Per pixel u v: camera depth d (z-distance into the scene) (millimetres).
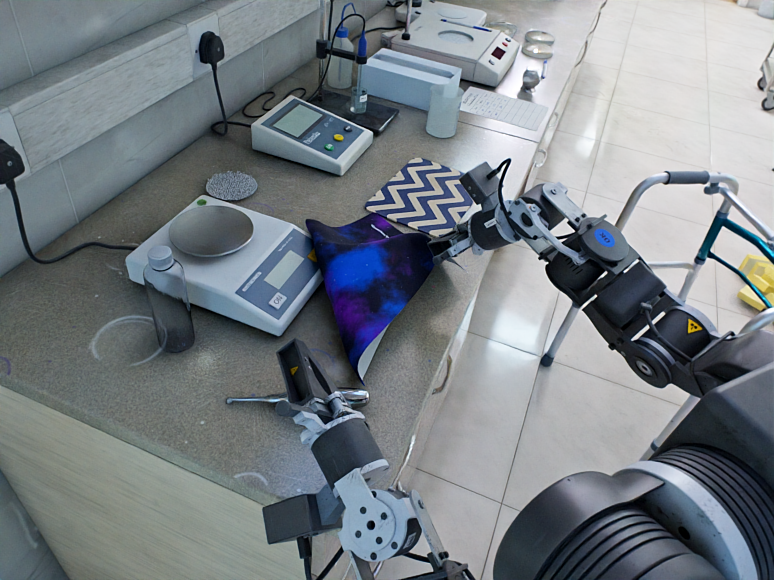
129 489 820
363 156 1231
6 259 880
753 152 3429
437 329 877
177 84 1043
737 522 338
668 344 611
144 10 977
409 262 892
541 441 1821
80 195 976
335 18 1649
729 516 340
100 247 946
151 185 1086
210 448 698
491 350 2085
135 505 850
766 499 350
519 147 1320
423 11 1857
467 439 1802
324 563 723
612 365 2083
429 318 892
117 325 827
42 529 1132
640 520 337
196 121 1205
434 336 865
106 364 775
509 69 1656
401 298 841
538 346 2120
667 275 2495
